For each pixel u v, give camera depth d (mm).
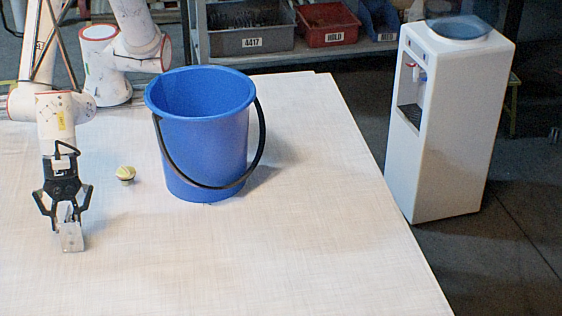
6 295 1450
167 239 1597
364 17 3691
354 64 4031
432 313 1407
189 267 1520
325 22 3790
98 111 2076
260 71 3960
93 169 1830
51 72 1616
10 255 1553
